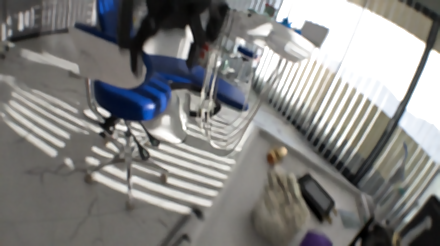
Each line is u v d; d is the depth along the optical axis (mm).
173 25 189
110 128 727
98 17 908
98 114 635
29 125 889
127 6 139
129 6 140
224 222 207
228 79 3534
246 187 270
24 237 428
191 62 259
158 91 854
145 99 761
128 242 777
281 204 195
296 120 3042
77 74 1681
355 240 211
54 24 2076
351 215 296
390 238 151
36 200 609
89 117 1292
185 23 197
